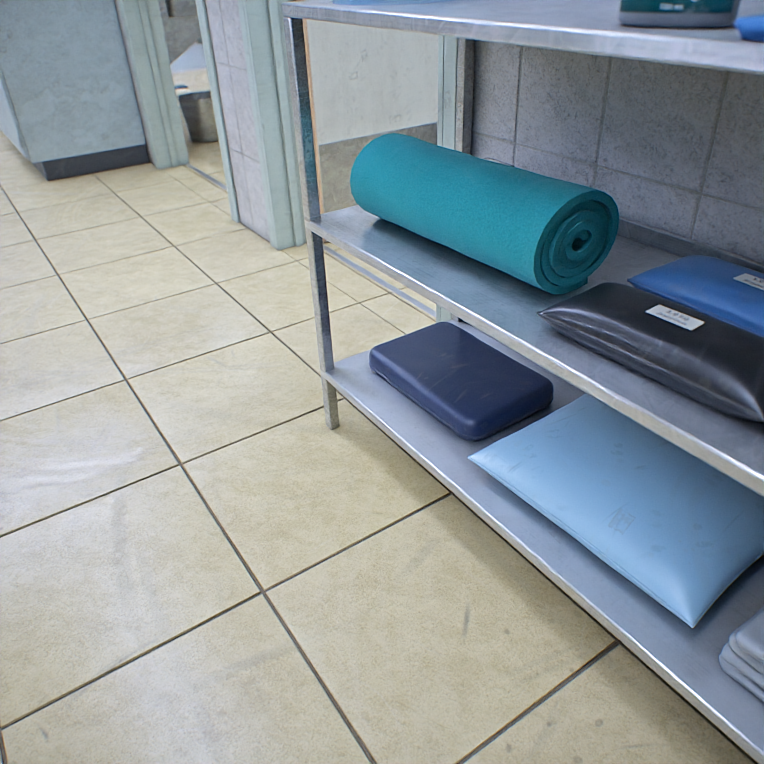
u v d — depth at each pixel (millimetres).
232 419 1577
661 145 1038
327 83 2216
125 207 2924
